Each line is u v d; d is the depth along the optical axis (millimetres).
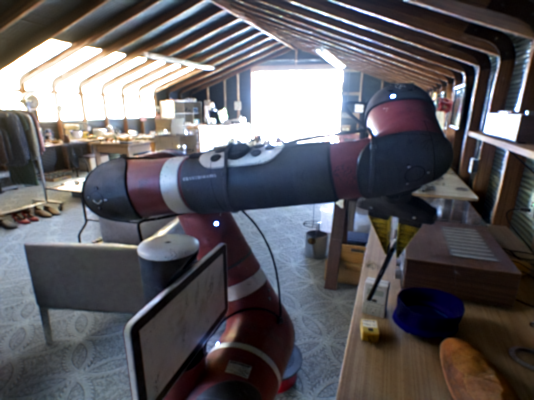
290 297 2499
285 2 3735
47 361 1865
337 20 3622
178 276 484
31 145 4050
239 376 517
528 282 1182
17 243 3424
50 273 1815
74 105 7186
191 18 5952
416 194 2244
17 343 2006
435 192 2268
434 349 849
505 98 2340
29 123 3964
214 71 9308
